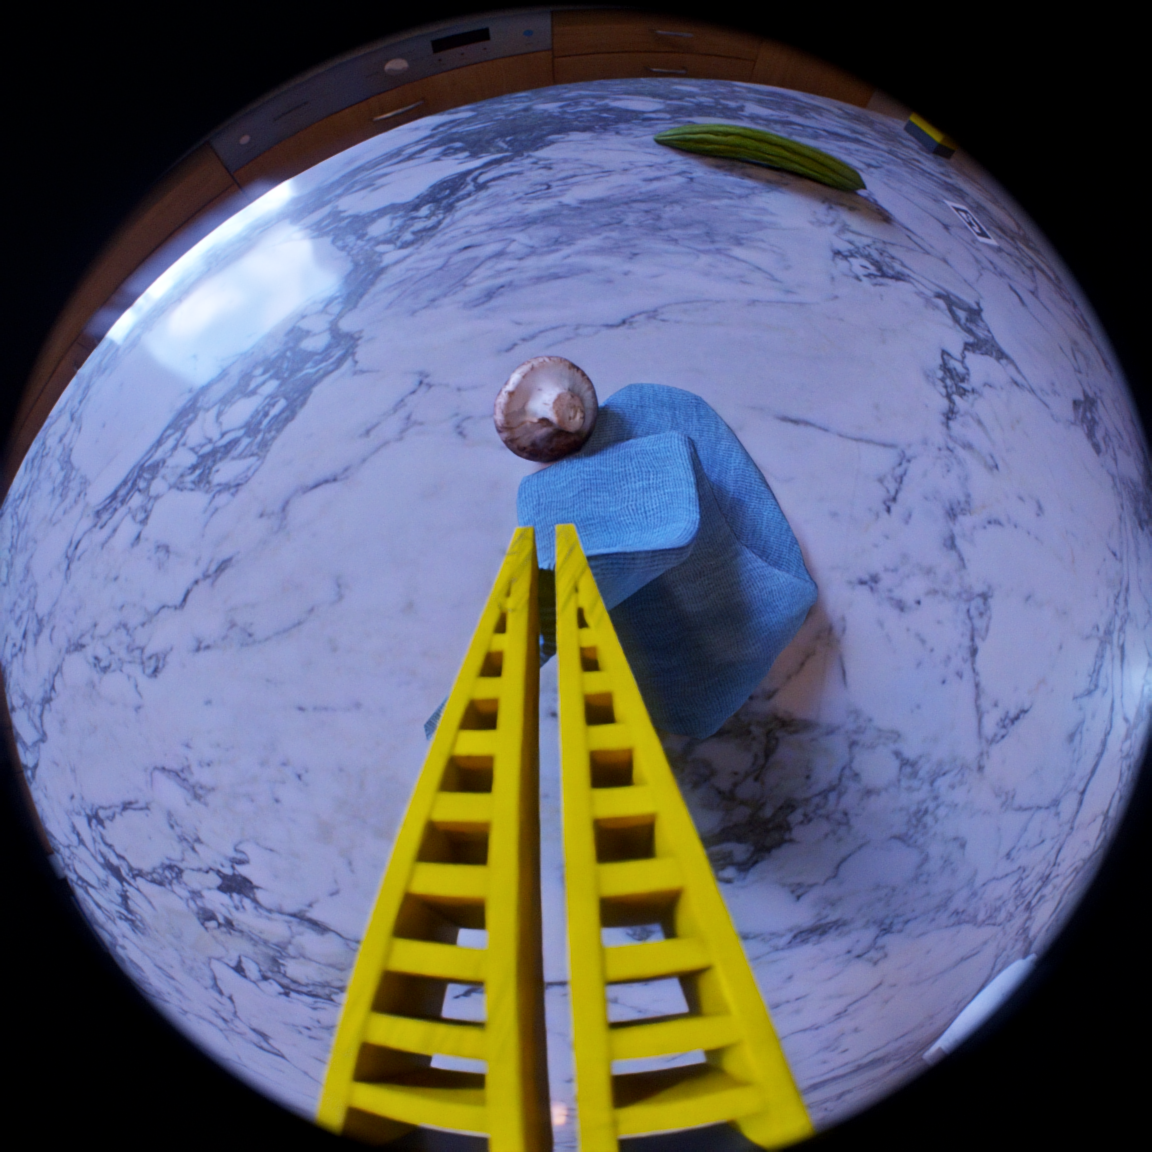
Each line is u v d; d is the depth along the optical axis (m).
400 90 0.352
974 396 0.222
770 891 0.200
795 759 0.206
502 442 0.216
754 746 0.206
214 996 0.184
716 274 0.225
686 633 0.190
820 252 0.229
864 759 0.205
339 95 0.300
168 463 0.217
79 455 0.220
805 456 0.217
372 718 0.207
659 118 0.242
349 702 0.207
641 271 0.225
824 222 0.232
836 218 0.233
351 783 0.204
